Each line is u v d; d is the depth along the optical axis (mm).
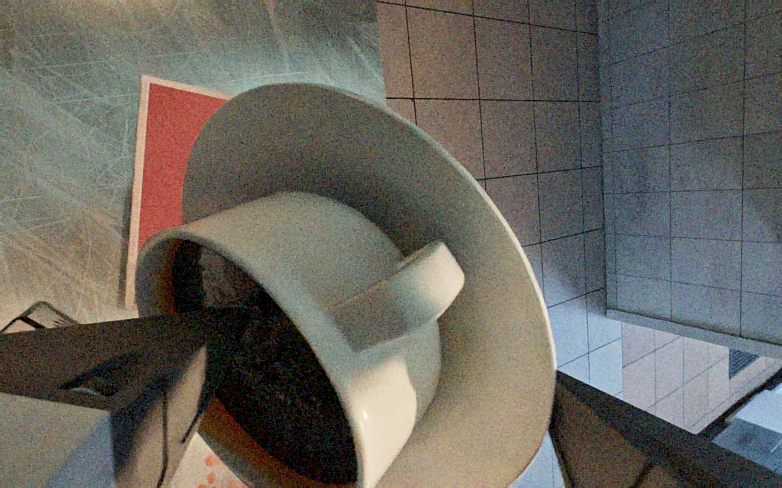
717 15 1524
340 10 328
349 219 118
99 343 75
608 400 103
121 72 257
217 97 283
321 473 134
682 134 1683
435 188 108
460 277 92
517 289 102
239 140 145
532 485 1886
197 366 83
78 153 249
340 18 328
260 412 143
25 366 62
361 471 96
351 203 140
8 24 230
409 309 79
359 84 340
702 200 1658
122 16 256
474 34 1542
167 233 107
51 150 243
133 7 258
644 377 2325
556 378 113
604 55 1906
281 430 139
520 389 115
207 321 99
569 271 1920
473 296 121
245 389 143
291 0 308
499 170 1651
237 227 105
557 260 1871
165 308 147
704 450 84
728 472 76
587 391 107
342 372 90
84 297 255
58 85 242
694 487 68
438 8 1450
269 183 157
